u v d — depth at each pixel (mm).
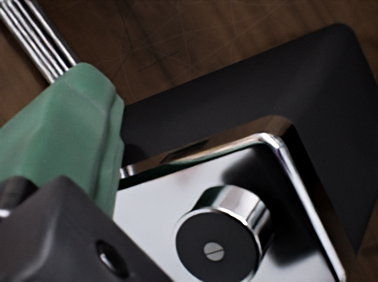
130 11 231
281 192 156
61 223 85
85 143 136
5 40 247
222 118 175
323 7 214
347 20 214
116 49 236
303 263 159
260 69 202
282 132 155
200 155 159
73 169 125
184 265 162
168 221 165
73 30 239
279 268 161
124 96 241
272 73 192
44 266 78
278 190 156
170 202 164
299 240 158
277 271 162
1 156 135
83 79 162
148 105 225
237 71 213
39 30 231
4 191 104
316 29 217
